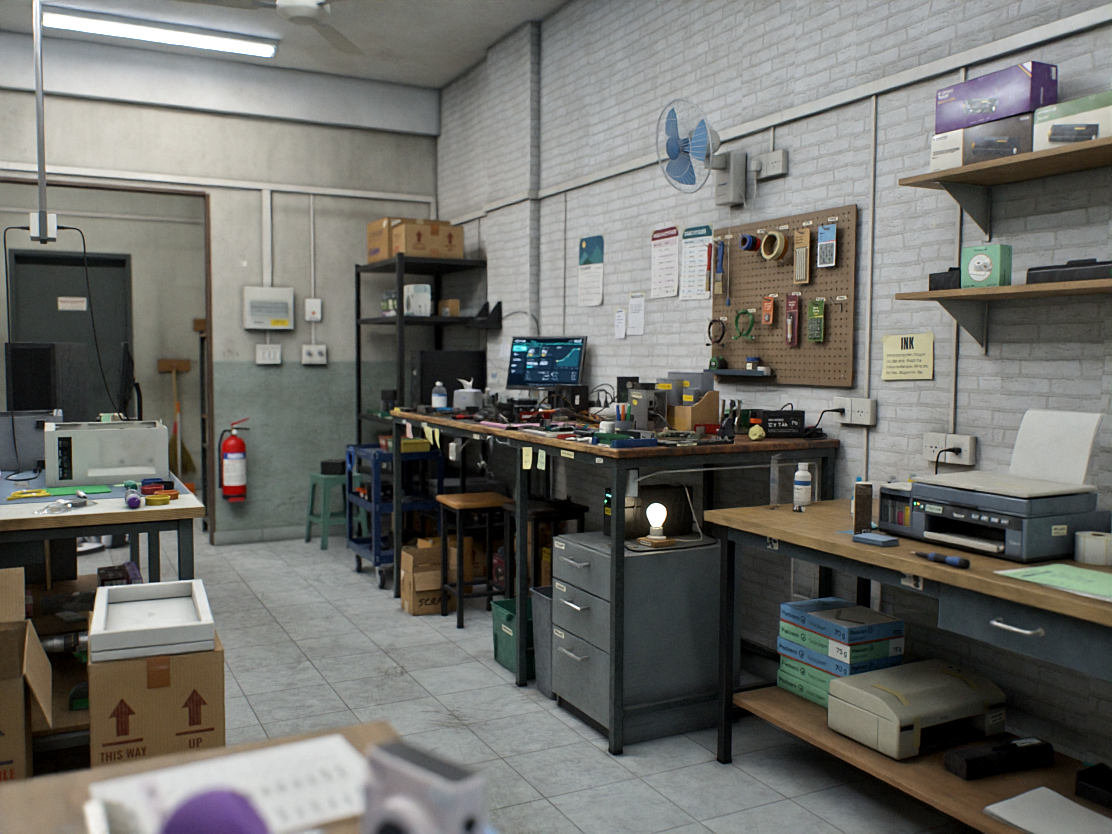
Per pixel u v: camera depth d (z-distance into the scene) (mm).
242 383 6239
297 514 6447
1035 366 2673
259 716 3307
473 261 5857
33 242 8031
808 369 3444
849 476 3309
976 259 2609
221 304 6153
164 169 5956
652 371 4380
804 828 2546
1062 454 2431
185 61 5904
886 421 3156
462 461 5140
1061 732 2631
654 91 4310
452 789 827
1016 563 2205
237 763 1151
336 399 6519
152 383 8506
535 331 5381
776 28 3583
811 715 2797
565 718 3304
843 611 2938
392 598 4902
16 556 2721
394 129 6514
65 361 4290
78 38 5596
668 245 4241
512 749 3043
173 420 8602
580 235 4942
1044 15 2623
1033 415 2543
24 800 1062
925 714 2514
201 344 6642
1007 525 2227
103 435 3254
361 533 6566
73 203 8146
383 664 3865
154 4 5040
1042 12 2628
